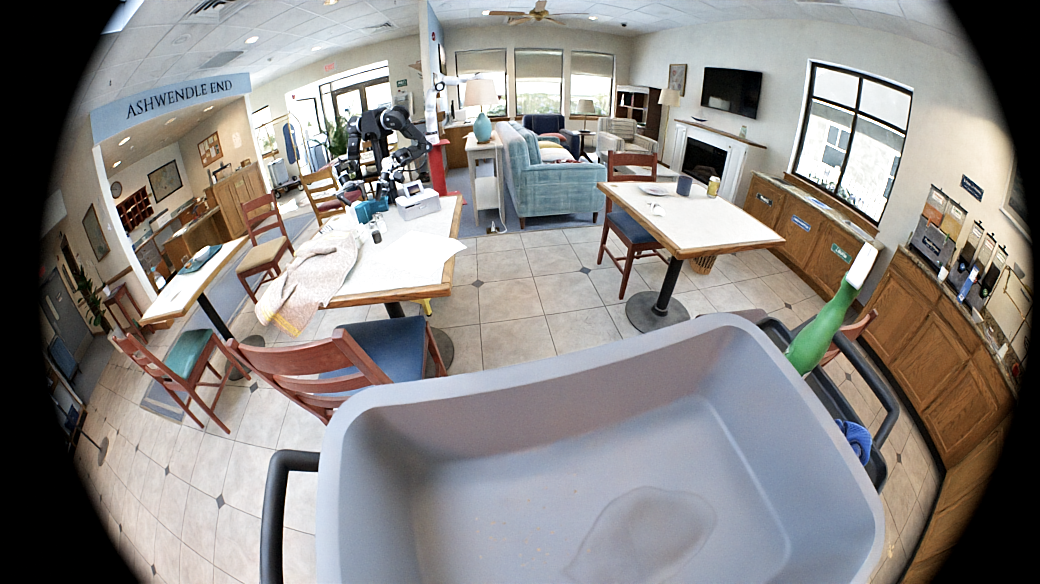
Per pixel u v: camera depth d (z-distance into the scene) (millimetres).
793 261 2002
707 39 2663
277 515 140
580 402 280
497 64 4618
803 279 1956
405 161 1215
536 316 1709
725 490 230
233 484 607
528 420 274
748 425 262
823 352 247
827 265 1607
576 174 2321
